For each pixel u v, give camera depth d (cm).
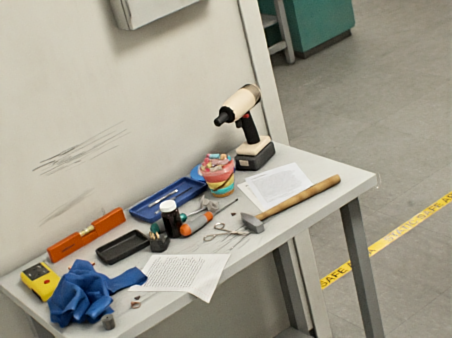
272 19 551.1
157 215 235.5
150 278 211.4
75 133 233.3
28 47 220.1
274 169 246.4
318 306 301.5
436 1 602.4
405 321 311.8
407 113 459.2
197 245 220.1
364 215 380.6
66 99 229.5
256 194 236.0
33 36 220.2
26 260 233.3
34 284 216.2
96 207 242.3
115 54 234.9
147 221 236.2
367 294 247.8
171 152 252.8
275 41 578.6
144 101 243.6
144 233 231.8
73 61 228.2
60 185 234.2
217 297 275.6
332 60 550.5
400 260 345.1
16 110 222.1
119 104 239.1
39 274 219.8
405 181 398.0
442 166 402.2
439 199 377.9
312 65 550.9
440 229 357.6
